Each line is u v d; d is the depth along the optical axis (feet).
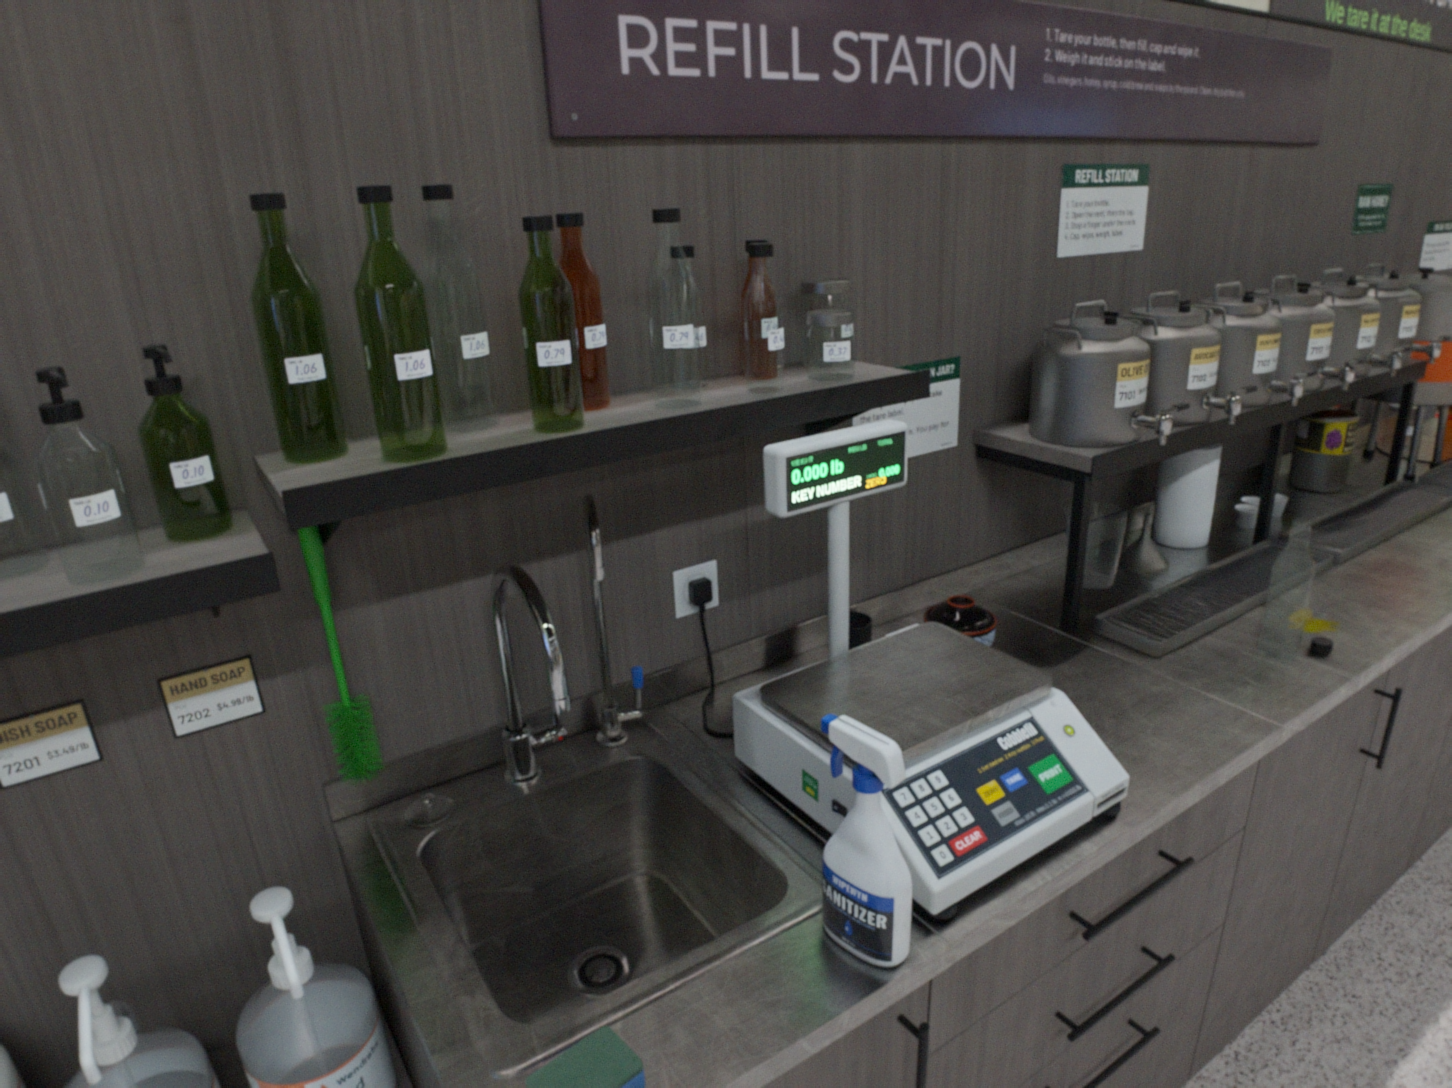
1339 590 5.941
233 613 3.670
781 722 4.004
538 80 3.754
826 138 4.611
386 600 4.013
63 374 2.720
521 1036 2.997
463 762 4.402
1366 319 6.659
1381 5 18.189
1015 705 3.966
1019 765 3.801
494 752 4.483
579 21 3.718
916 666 4.257
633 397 4.221
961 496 5.928
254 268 3.374
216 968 4.026
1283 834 5.170
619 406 4.052
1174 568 6.402
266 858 4.022
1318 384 6.451
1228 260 6.916
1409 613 5.581
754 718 4.138
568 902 4.504
